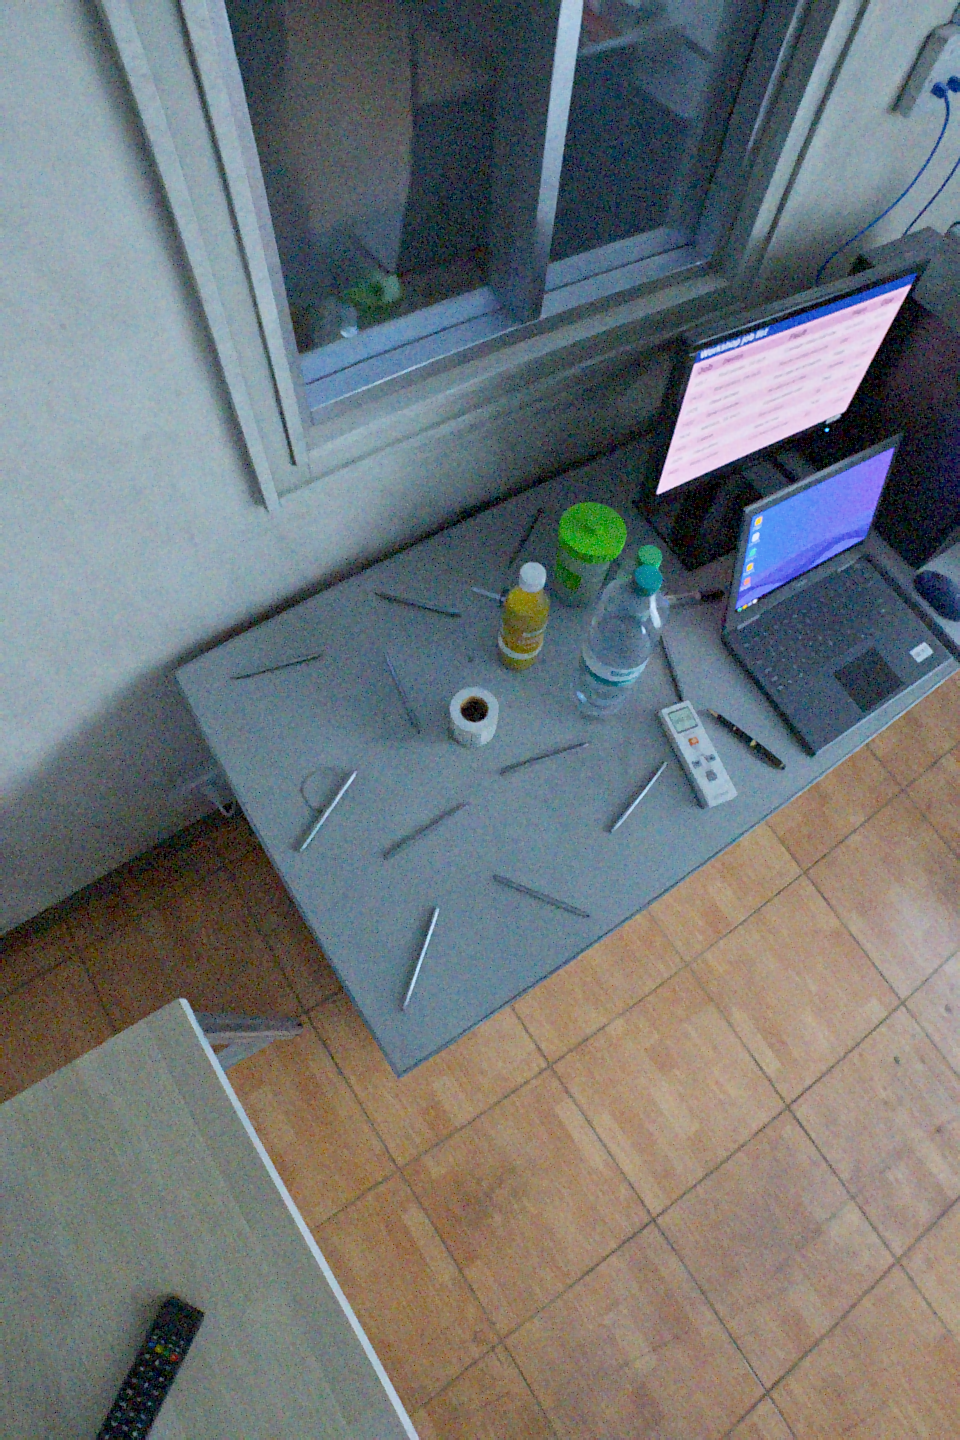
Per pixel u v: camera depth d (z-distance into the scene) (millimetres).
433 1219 1446
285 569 1111
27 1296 724
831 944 1719
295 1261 755
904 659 1146
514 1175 1489
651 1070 1589
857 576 1203
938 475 1092
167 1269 743
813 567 1150
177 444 800
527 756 1059
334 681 1087
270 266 705
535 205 829
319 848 989
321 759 1039
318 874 976
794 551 1085
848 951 1715
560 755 1056
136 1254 746
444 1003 922
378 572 1165
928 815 1865
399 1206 1452
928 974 1702
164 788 1430
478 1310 1384
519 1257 1427
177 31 486
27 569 812
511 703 1090
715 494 1255
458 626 1135
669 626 1159
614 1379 1349
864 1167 1525
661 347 1181
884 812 1861
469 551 1191
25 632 888
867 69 904
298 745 1044
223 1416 696
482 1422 1310
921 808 1872
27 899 1467
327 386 920
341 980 925
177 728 1293
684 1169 1510
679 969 1679
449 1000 924
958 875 1805
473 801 1028
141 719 1202
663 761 1062
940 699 2007
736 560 1019
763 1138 1541
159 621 1032
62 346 630
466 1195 1468
